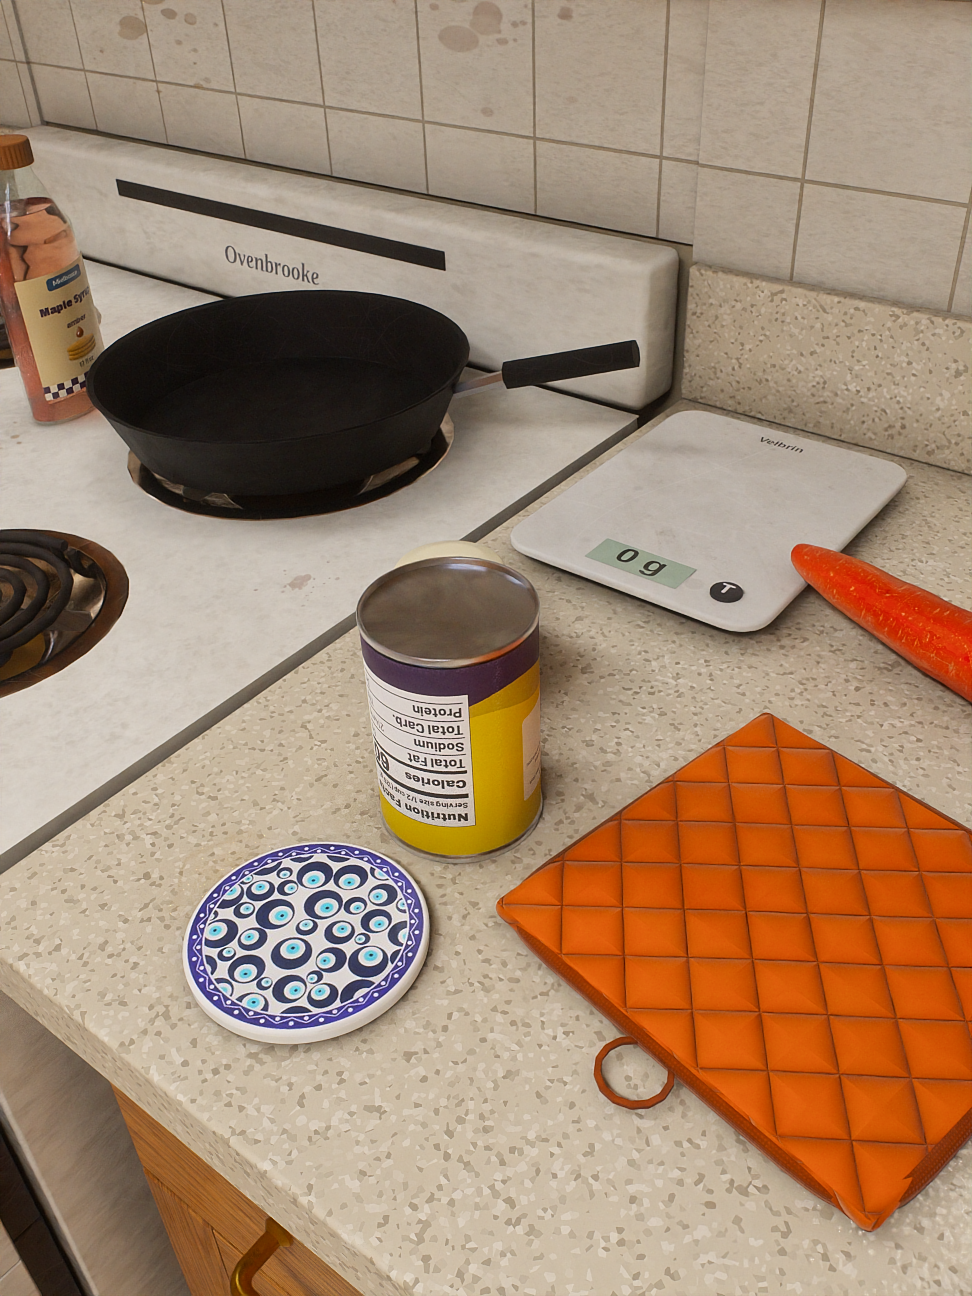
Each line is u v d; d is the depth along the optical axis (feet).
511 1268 1.239
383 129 3.142
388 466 2.568
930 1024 1.416
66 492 2.645
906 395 2.551
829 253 2.542
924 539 2.357
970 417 2.487
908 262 2.447
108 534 2.489
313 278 3.314
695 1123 1.363
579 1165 1.327
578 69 2.707
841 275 2.549
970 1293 1.202
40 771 1.894
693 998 1.455
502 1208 1.291
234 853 1.734
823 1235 1.255
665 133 2.653
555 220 2.964
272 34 3.217
